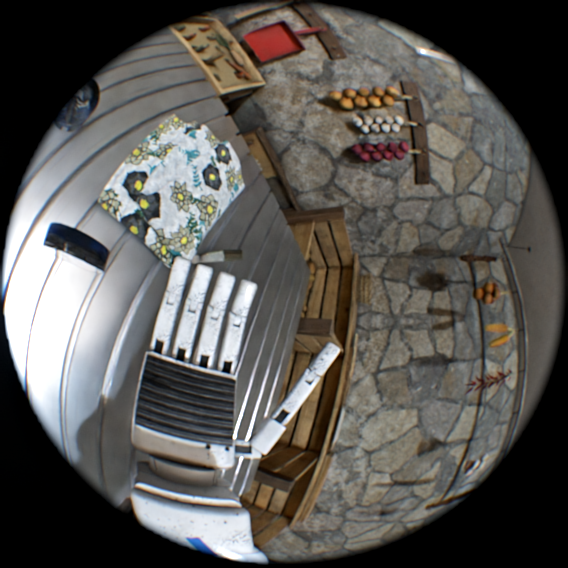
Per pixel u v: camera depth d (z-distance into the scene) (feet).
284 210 4.276
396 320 3.833
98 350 0.428
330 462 2.312
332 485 2.258
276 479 1.412
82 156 0.273
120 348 0.522
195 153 0.734
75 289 0.363
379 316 4.049
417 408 2.620
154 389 0.325
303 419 3.228
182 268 0.470
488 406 1.580
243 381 1.203
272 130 2.680
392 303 4.067
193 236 0.726
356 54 1.020
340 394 2.963
